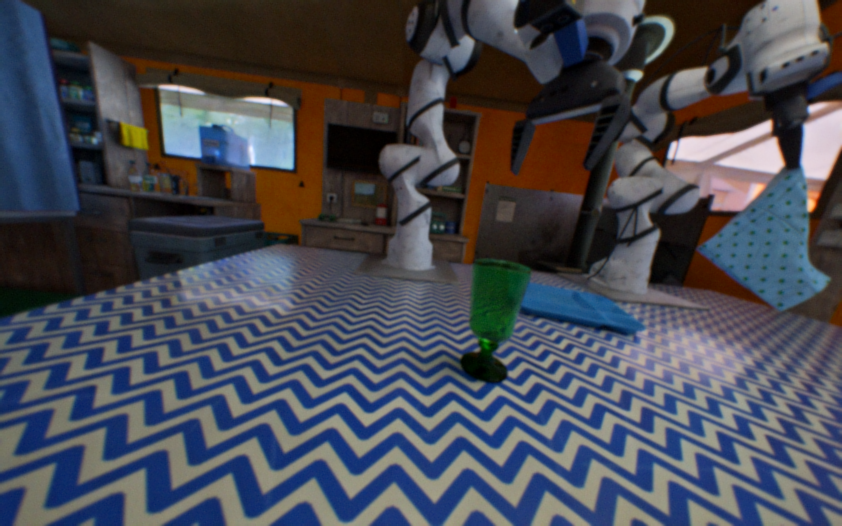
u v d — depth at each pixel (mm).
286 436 221
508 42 539
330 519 168
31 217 1384
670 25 1469
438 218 1934
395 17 1602
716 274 1624
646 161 886
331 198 2153
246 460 198
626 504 199
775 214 527
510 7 510
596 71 304
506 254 2362
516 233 2319
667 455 248
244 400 253
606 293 824
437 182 802
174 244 1204
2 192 1263
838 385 424
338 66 2005
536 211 2278
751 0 1341
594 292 854
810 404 361
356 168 2056
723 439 277
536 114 361
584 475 218
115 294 442
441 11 601
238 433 219
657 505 201
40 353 284
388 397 280
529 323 529
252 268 675
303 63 2008
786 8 485
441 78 738
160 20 1763
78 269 1605
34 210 1368
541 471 217
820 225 1167
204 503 168
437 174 769
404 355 363
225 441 211
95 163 2041
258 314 431
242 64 2060
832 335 692
